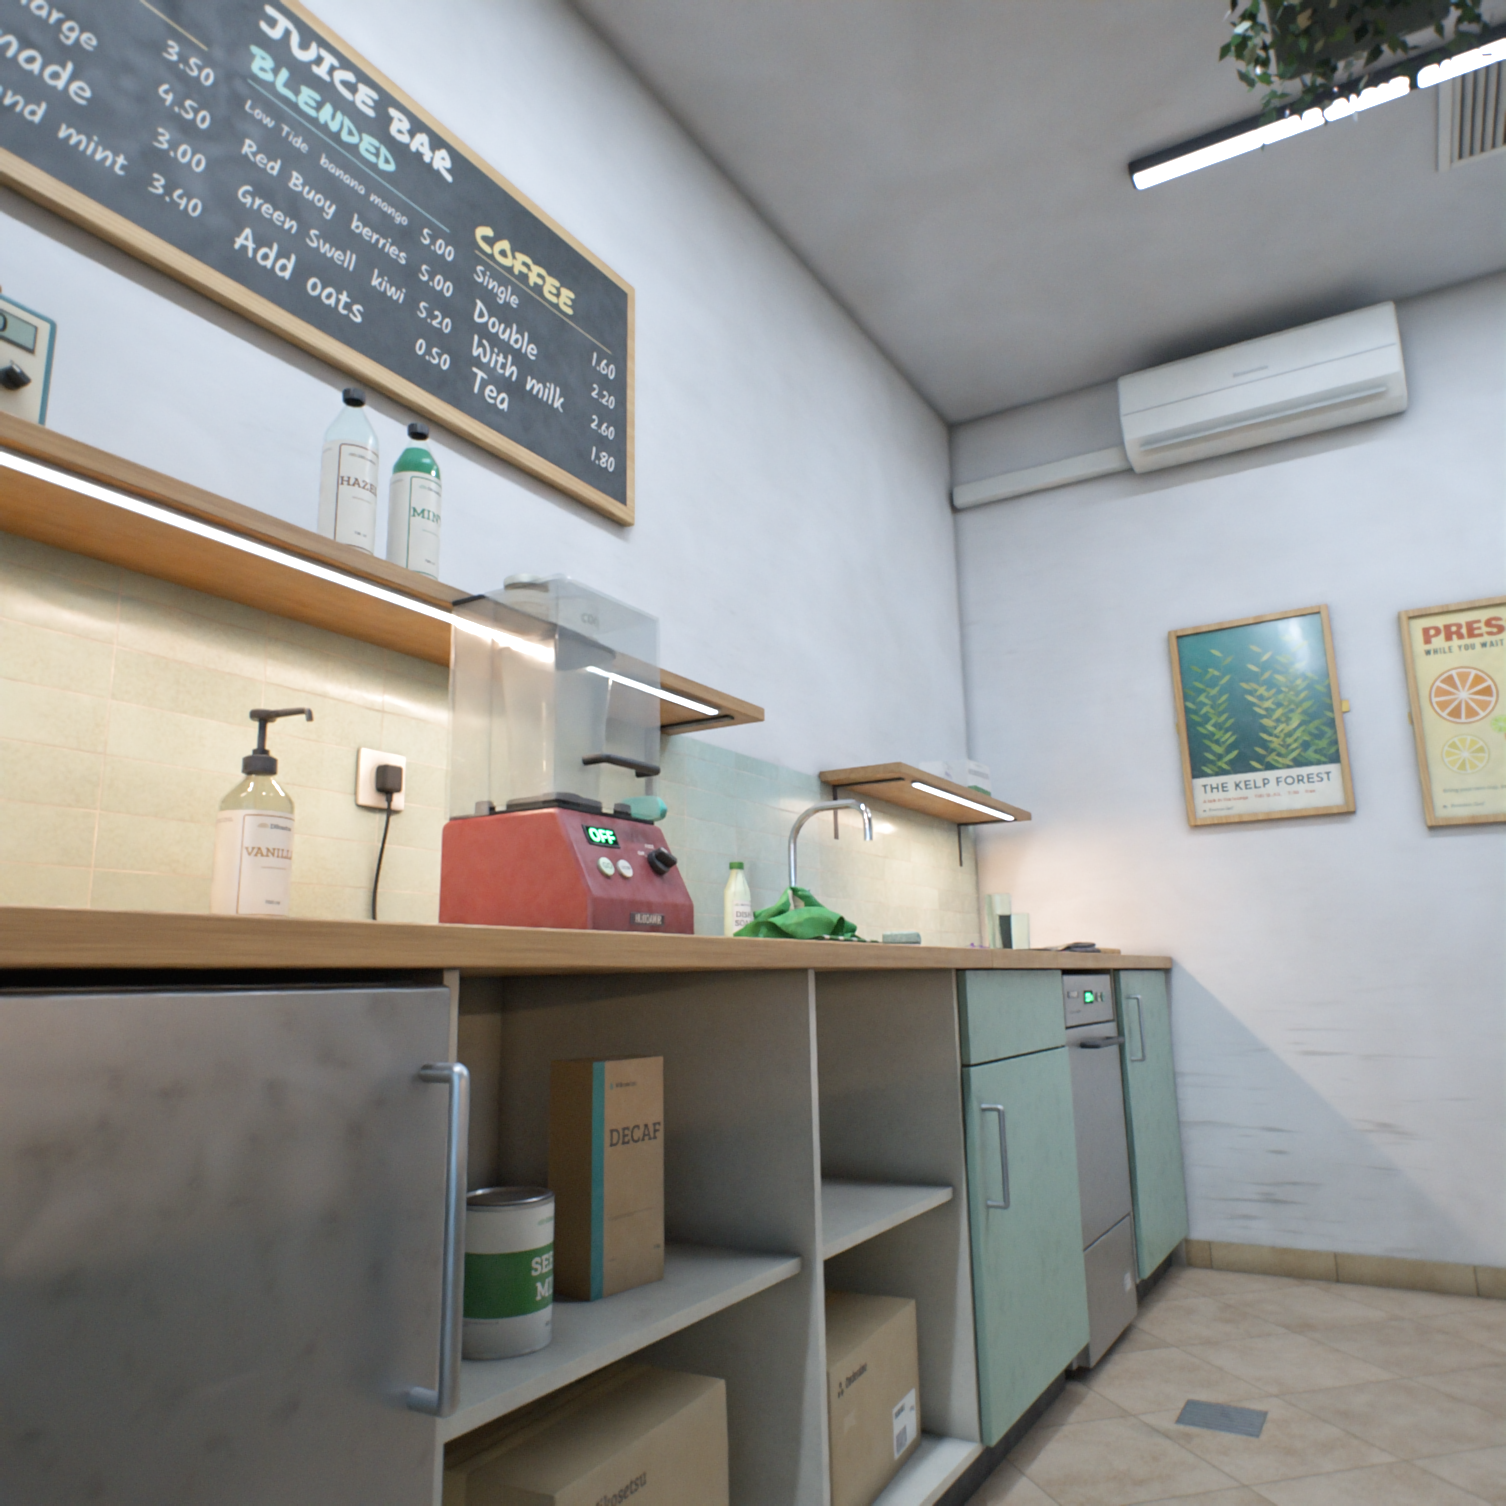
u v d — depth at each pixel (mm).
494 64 2087
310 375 1629
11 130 1271
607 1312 1209
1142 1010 2935
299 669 1541
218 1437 715
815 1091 1483
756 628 2698
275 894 1160
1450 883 3117
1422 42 2480
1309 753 3346
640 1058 1362
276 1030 786
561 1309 1223
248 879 1145
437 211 1865
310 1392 775
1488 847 3086
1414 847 3176
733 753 2518
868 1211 1708
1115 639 3714
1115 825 3614
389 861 1636
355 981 1004
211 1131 736
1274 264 3249
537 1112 1702
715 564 2566
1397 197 2977
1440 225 3093
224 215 1503
